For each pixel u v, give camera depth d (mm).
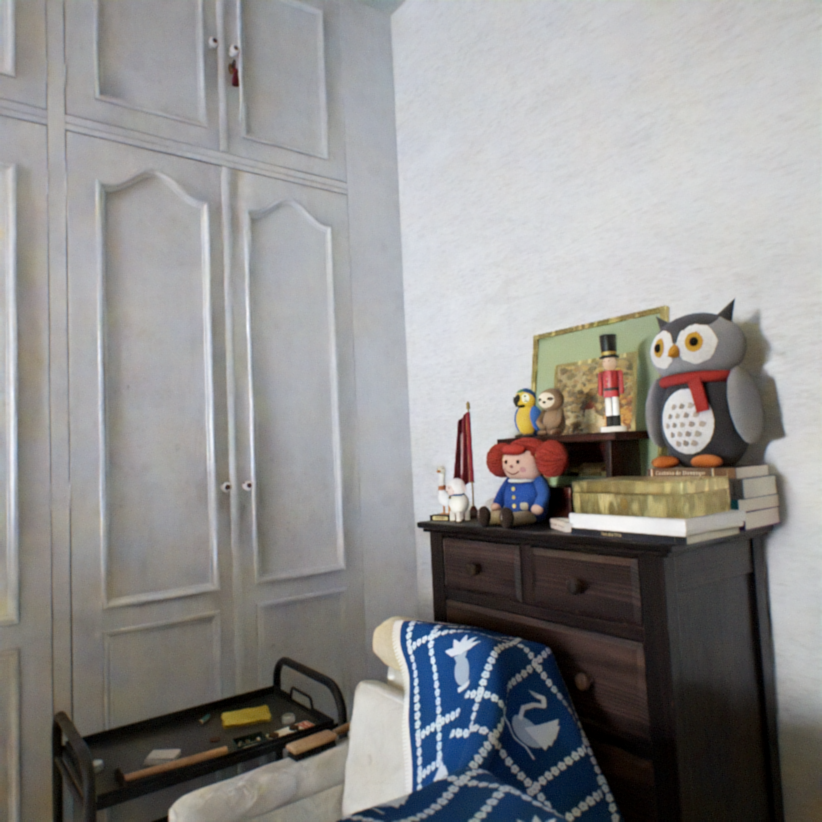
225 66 2182
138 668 1875
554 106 1963
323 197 2377
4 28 1801
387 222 2542
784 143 1443
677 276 1644
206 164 2121
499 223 2146
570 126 1915
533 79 2030
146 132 2014
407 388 2533
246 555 2093
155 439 1955
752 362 1496
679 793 1202
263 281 2207
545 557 1452
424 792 917
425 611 2450
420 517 2476
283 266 2257
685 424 1421
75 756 1607
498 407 2147
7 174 1775
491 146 2177
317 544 2247
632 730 1275
